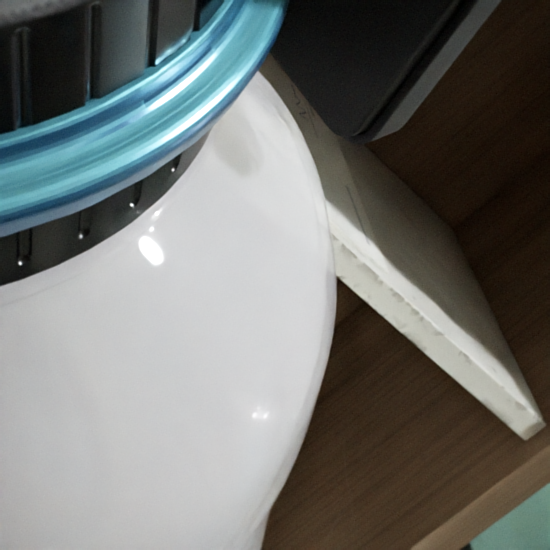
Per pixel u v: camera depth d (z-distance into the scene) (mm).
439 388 663
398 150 701
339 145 638
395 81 147
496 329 648
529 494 606
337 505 664
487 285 683
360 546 636
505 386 586
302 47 155
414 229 653
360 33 148
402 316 556
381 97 149
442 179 714
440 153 706
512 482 600
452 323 586
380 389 694
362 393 702
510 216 703
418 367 683
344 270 540
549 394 609
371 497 651
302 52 155
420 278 595
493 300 674
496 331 645
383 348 712
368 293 548
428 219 695
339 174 598
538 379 620
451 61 149
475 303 650
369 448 673
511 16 670
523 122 703
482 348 599
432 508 618
